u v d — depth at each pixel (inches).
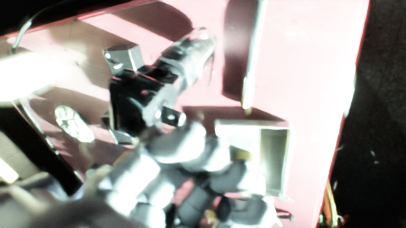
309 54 8.64
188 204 3.44
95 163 19.36
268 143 12.02
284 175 12.81
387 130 41.29
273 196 14.01
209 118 12.25
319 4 7.53
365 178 50.08
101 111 14.61
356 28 7.68
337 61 8.51
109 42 10.97
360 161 47.51
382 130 41.58
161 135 2.74
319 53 8.51
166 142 2.62
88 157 19.13
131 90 3.73
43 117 17.13
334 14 7.59
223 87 10.72
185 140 2.52
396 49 32.84
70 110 15.09
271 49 8.93
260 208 2.92
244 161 3.18
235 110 11.39
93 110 14.78
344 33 7.86
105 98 13.68
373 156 45.78
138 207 3.12
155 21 9.60
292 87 9.70
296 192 14.11
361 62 35.30
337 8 7.46
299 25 8.10
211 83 10.78
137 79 4.08
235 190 3.09
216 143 3.00
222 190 3.27
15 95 11.63
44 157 32.59
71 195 36.94
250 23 8.54
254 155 12.69
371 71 35.71
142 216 2.99
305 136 11.16
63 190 35.51
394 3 29.63
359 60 35.20
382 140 42.89
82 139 16.33
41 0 30.20
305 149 11.69
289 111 10.51
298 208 15.12
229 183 3.08
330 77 8.96
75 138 17.75
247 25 8.62
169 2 8.92
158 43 10.23
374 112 39.84
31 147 30.82
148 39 10.25
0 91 10.90
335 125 10.32
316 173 12.56
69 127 15.53
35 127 18.48
